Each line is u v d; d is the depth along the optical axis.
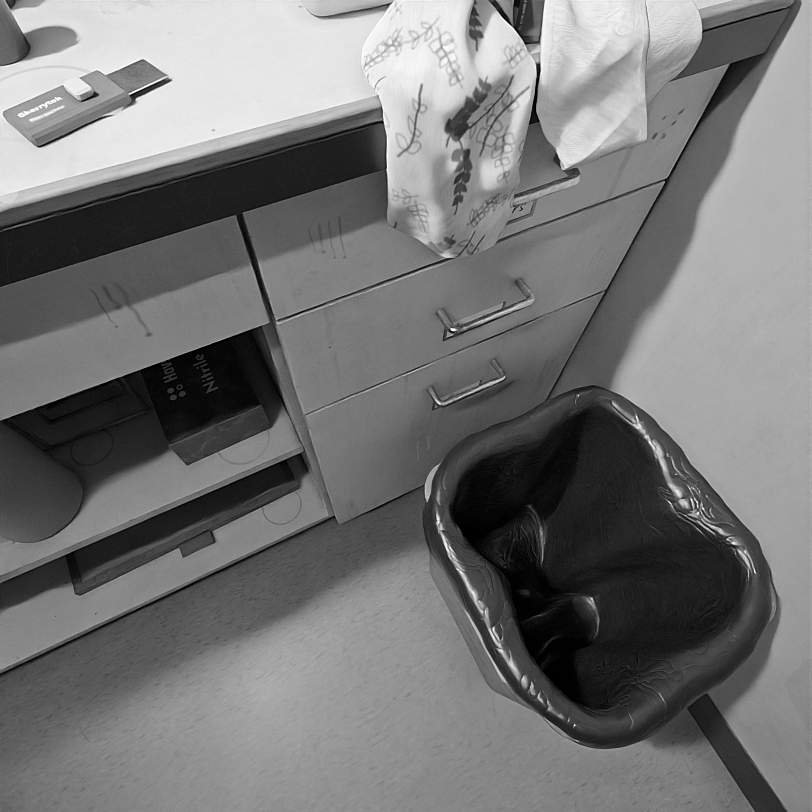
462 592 0.601
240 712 0.935
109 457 0.712
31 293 0.316
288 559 1.065
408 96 0.301
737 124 0.469
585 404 0.720
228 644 0.987
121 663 0.966
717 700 0.866
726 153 0.489
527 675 0.555
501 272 0.541
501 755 0.917
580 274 0.626
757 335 0.534
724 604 0.636
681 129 0.486
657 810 0.887
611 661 0.647
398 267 0.457
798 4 0.394
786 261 0.478
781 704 0.725
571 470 0.885
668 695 0.546
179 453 0.677
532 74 0.324
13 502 0.570
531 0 0.330
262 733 0.921
